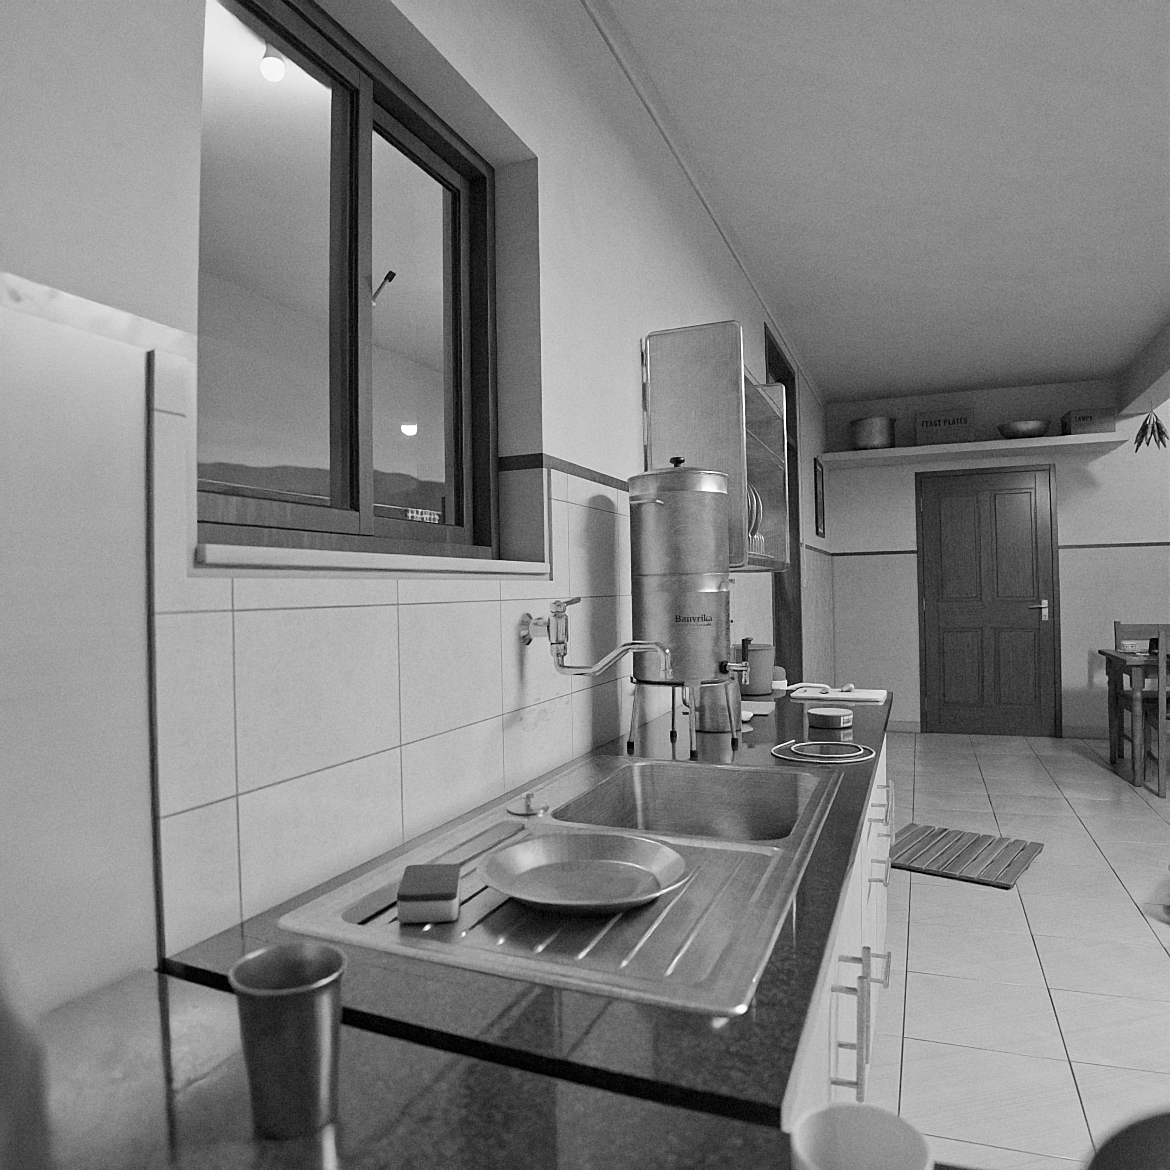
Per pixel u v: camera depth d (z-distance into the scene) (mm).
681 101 2463
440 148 1501
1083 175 2891
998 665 6209
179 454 795
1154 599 5773
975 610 6270
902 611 6491
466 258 1611
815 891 915
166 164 789
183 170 809
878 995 2299
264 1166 472
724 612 1741
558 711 1617
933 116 2534
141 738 755
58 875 672
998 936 2652
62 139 685
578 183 1801
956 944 2609
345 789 1016
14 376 648
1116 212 3185
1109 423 5609
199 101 827
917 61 2253
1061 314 4462
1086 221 3276
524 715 1479
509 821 1225
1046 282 3978
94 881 703
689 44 2189
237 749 855
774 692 2680
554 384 1655
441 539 1507
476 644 1327
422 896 853
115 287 737
